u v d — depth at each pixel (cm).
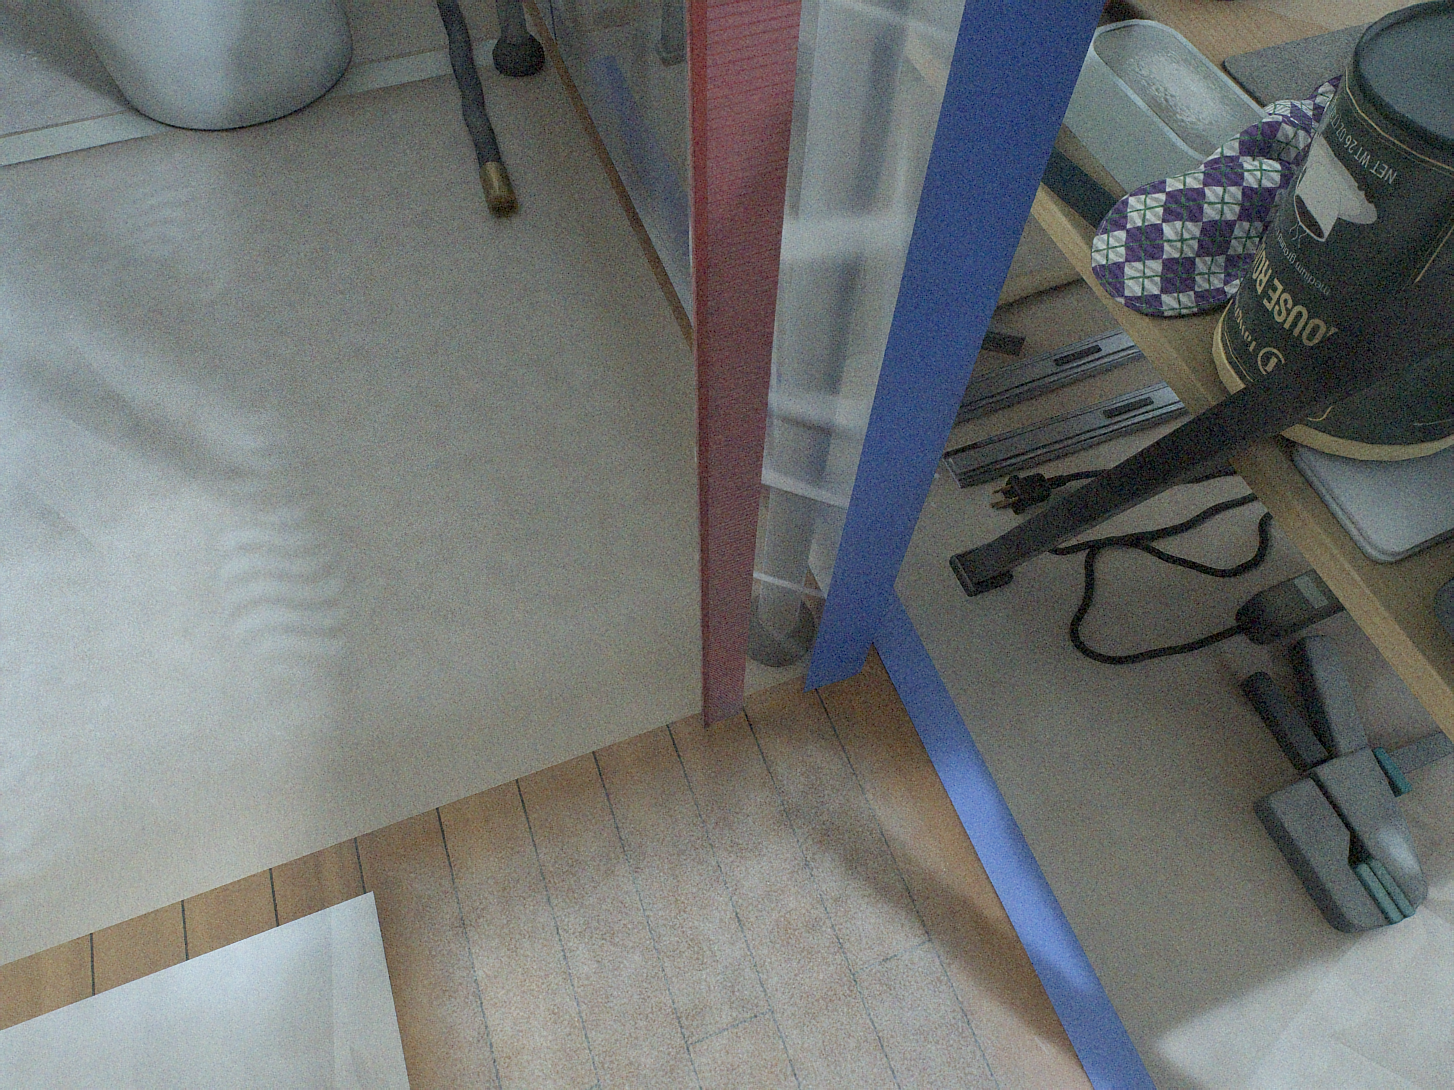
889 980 60.5
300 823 64.8
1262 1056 58.5
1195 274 52.1
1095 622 73.6
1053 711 69.8
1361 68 37.5
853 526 49.3
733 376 34.8
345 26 106.5
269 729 68.2
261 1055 57.6
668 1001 59.7
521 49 106.0
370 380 84.8
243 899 62.4
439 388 84.5
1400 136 35.9
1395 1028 59.4
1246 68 61.0
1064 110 29.7
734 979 60.4
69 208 95.7
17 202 96.0
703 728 68.8
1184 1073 57.9
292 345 86.8
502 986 60.0
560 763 67.4
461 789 66.2
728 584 49.5
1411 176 36.1
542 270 92.2
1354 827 63.1
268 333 87.5
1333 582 45.5
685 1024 59.0
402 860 63.8
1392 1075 58.0
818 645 62.5
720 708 65.8
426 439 81.6
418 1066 57.6
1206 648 72.6
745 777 67.0
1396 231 37.6
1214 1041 58.9
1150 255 51.9
